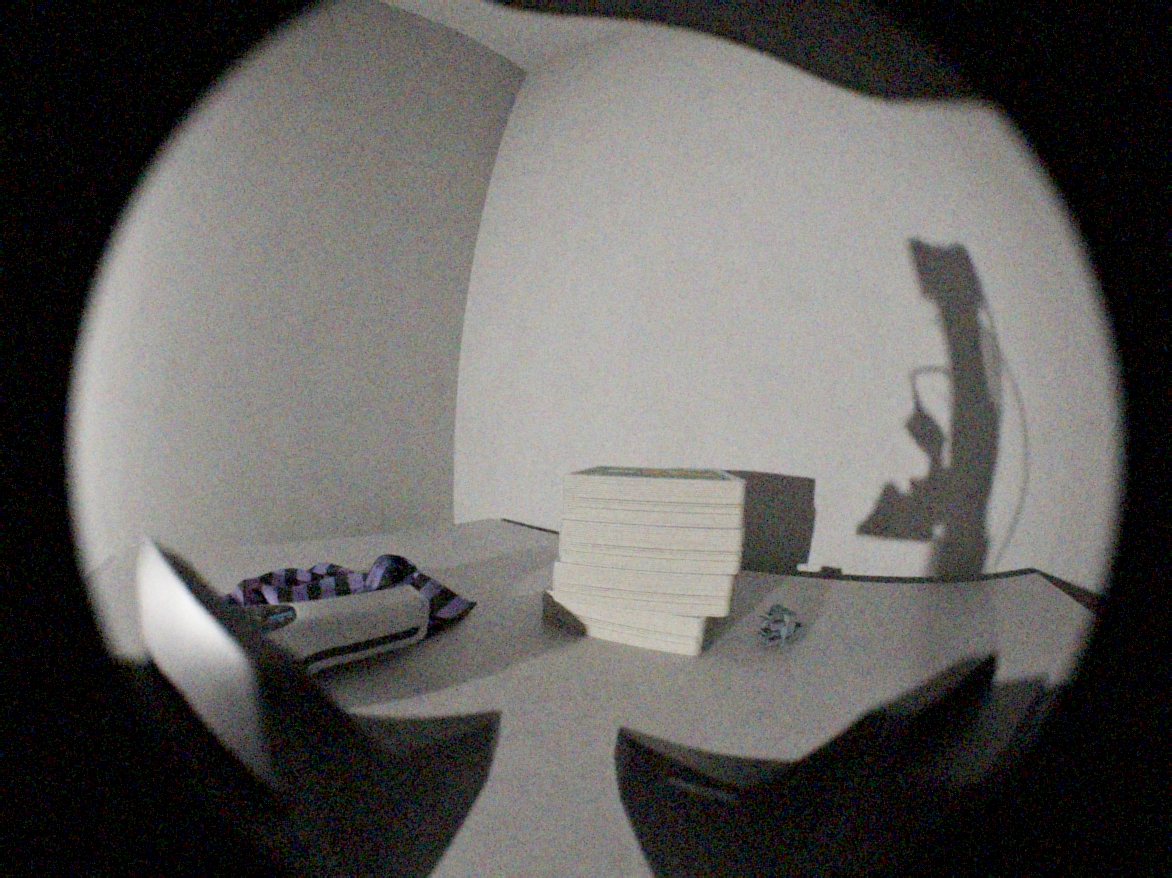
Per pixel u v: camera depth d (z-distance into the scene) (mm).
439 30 457
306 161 413
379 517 762
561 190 768
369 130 528
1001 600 168
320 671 171
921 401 373
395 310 767
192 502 330
